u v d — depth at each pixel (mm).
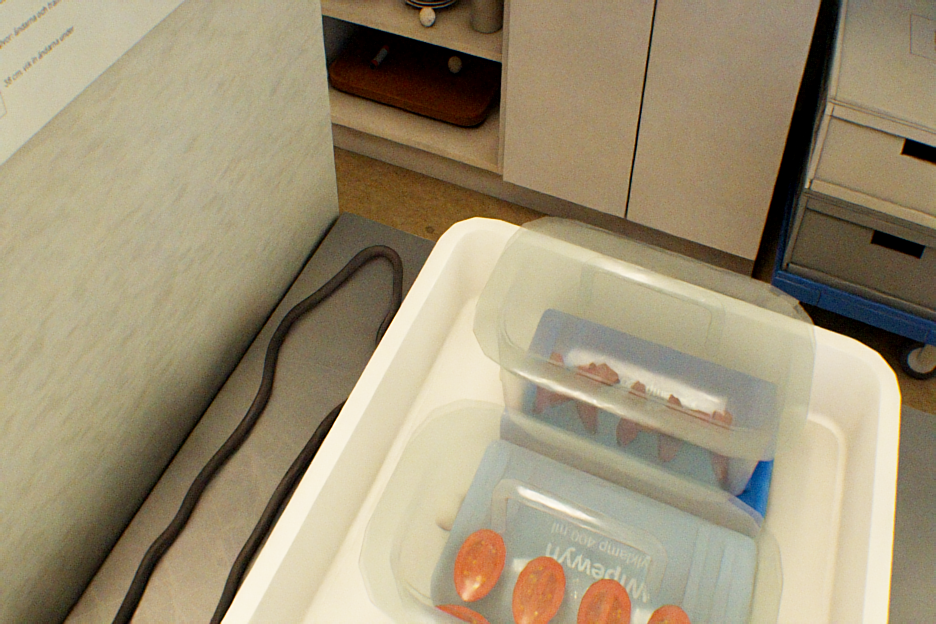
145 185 446
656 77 1723
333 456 462
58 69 366
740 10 1578
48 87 363
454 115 2090
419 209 2117
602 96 1796
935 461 527
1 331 373
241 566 470
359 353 577
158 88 437
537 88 1849
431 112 2113
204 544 485
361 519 492
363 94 2167
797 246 1716
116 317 448
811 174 1611
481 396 551
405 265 631
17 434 397
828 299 1731
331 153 638
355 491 486
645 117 1782
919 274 1636
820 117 1696
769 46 1592
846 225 1646
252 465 519
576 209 2072
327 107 615
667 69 1703
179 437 532
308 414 544
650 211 1904
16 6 336
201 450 525
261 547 484
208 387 551
